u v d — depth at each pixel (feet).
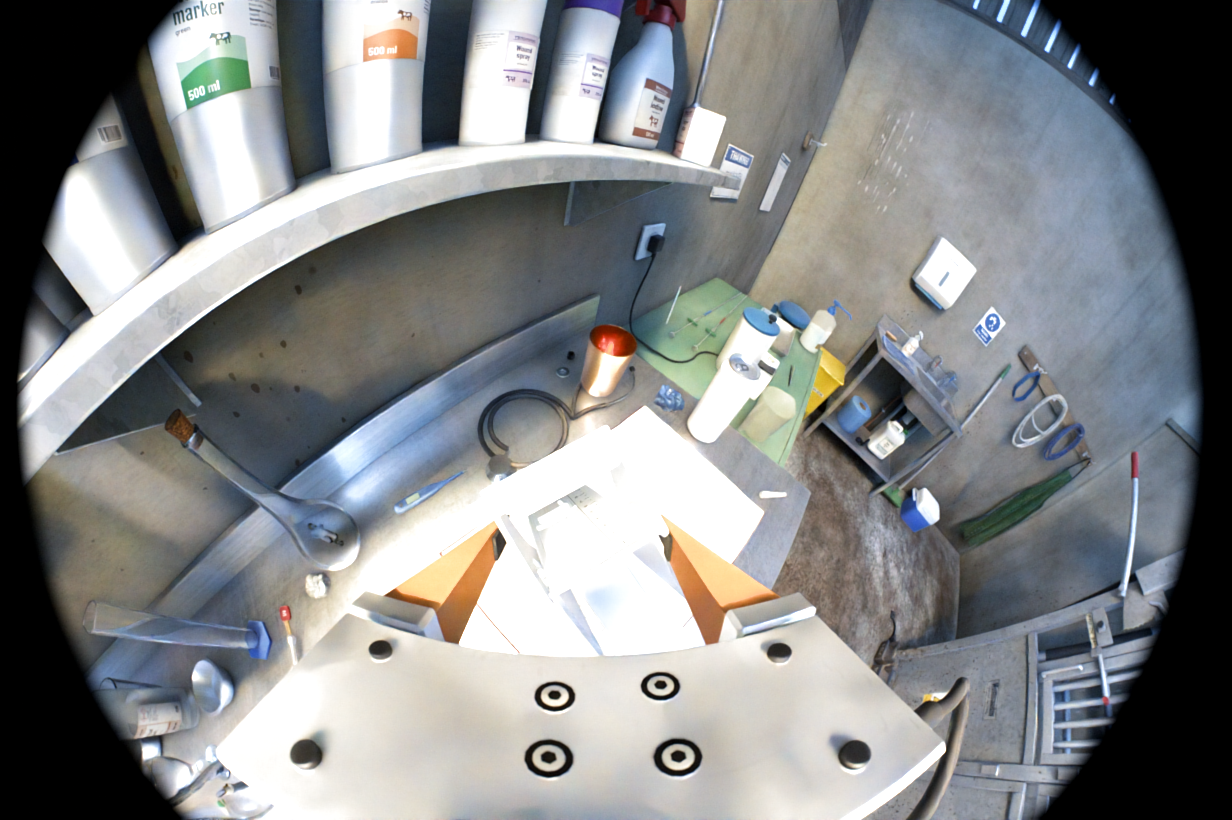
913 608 3.711
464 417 1.562
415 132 0.377
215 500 0.512
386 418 1.212
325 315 0.742
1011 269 1.966
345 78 0.184
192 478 0.399
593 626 1.037
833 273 5.062
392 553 1.046
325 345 0.802
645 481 1.502
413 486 1.264
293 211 0.192
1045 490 2.092
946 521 4.934
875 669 2.834
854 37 1.440
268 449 0.727
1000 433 3.194
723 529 1.406
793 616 0.220
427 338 1.224
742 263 4.632
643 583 1.187
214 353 0.402
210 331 0.365
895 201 3.261
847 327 5.436
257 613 0.575
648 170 0.662
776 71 1.407
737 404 1.476
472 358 1.486
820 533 4.732
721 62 1.077
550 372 1.877
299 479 0.885
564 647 0.960
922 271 3.364
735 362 1.434
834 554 4.477
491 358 1.604
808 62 1.506
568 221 1.400
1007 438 3.050
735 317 3.326
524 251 1.350
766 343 2.209
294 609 0.693
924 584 4.094
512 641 0.933
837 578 4.164
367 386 1.077
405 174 0.288
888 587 4.059
